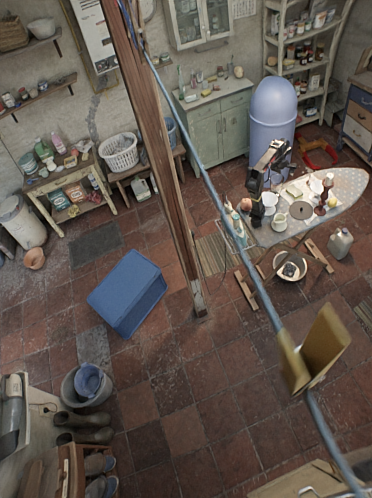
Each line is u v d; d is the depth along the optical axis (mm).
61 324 2595
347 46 3044
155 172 1153
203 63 2831
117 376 2224
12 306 2825
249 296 2345
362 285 2231
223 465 1724
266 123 2489
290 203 1764
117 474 1801
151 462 1813
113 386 2184
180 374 2143
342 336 55
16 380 1437
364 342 1972
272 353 2096
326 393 1842
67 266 2984
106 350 2370
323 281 2334
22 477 1288
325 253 2476
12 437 1279
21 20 2066
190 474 1728
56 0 2050
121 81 2690
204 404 1988
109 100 2783
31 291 2886
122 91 2764
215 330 2286
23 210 2832
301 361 82
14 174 2949
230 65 2818
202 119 2808
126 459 1849
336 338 57
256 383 1999
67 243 3181
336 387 1847
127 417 2028
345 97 3335
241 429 1841
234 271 2557
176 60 2721
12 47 1999
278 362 2050
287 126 2495
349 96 2639
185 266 1730
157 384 2133
